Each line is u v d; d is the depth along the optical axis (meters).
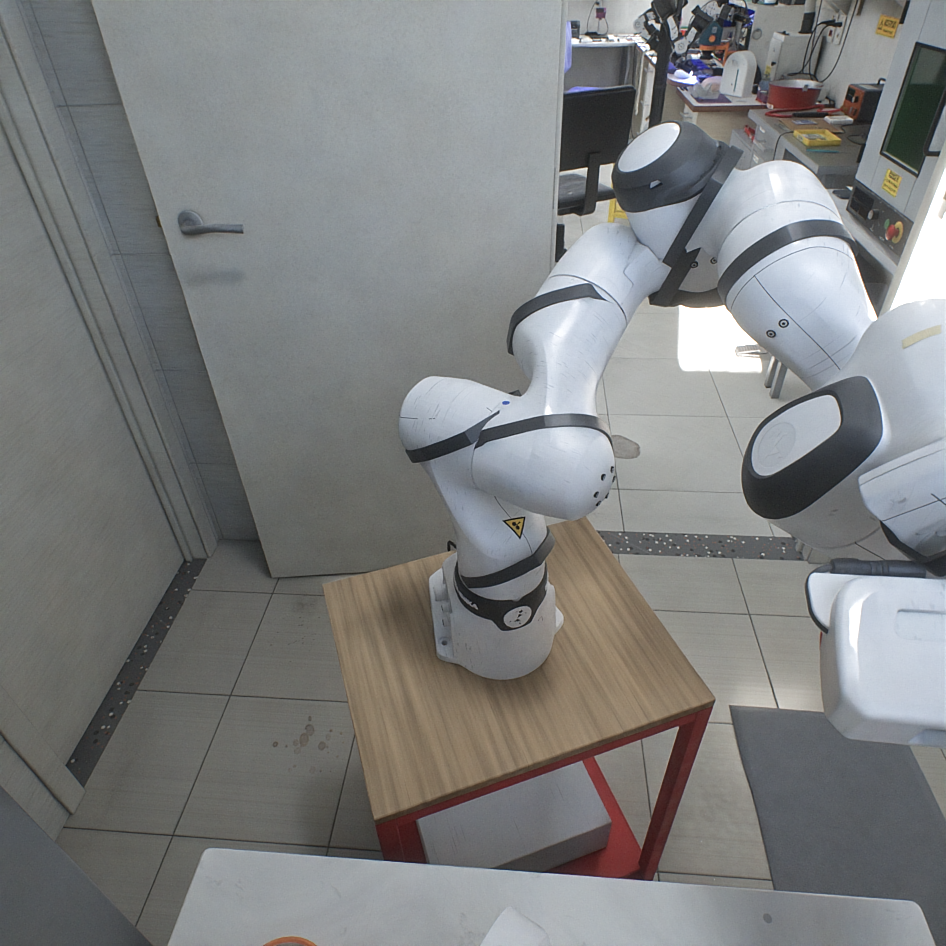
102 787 1.482
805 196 0.586
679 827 1.383
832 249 0.554
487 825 1.154
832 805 1.402
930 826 1.364
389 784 0.776
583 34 6.070
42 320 1.405
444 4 1.123
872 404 0.409
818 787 1.432
